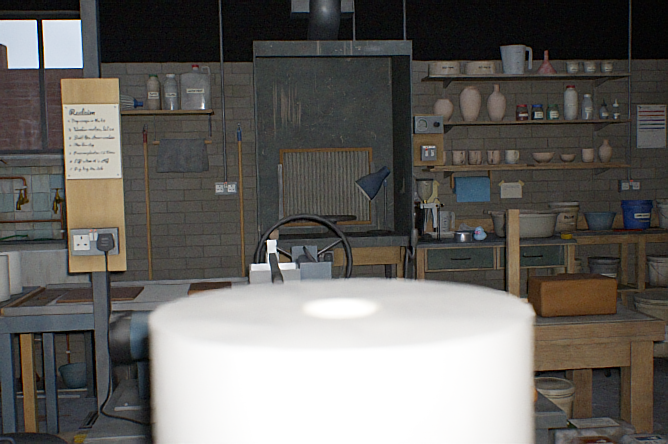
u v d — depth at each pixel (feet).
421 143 14.408
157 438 2.109
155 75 15.604
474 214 16.945
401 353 1.752
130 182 16.088
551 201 16.810
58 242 15.670
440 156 14.466
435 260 14.638
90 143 7.922
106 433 6.653
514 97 16.856
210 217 16.320
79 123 7.896
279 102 15.748
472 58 16.692
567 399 10.092
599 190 17.220
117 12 15.816
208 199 16.289
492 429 1.890
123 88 15.937
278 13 16.173
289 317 2.154
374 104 15.964
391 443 1.760
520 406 1.998
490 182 16.428
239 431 1.808
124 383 8.216
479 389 1.853
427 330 1.945
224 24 16.068
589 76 16.260
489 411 1.880
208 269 16.394
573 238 16.273
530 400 2.102
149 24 15.902
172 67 16.014
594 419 8.784
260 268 7.858
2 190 15.790
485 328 1.954
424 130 14.214
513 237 8.749
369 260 14.576
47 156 15.839
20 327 8.287
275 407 1.768
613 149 17.187
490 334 1.884
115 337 7.331
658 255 17.104
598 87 17.047
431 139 14.424
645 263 17.462
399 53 14.046
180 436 1.943
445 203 16.856
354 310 2.405
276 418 1.770
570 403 10.196
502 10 16.689
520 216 14.964
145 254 16.227
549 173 17.065
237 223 16.392
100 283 8.105
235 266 16.452
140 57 15.930
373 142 16.019
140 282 10.118
